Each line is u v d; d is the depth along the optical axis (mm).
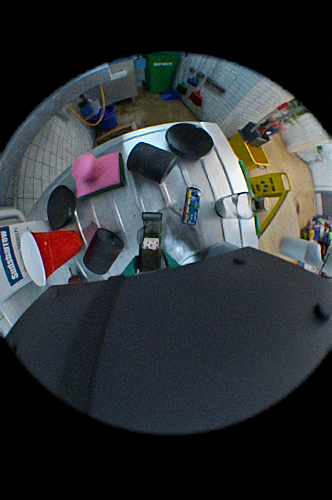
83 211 159
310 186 1102
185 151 132
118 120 639
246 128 435
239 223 194
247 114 307
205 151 134
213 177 170
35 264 79
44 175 181
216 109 421
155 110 650
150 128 130
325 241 697
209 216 186
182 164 157
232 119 436
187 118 724
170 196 172
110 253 134
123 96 369
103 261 134
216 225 191
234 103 237
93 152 128
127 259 189
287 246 291
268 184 642
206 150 134
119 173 136
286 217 307
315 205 1290
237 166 163
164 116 697
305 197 1149
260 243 314
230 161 160
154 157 107
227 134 707
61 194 121
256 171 956
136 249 186
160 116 692
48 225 131
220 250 154
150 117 685
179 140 126
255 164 634
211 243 198
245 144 552
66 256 120
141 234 181
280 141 781
